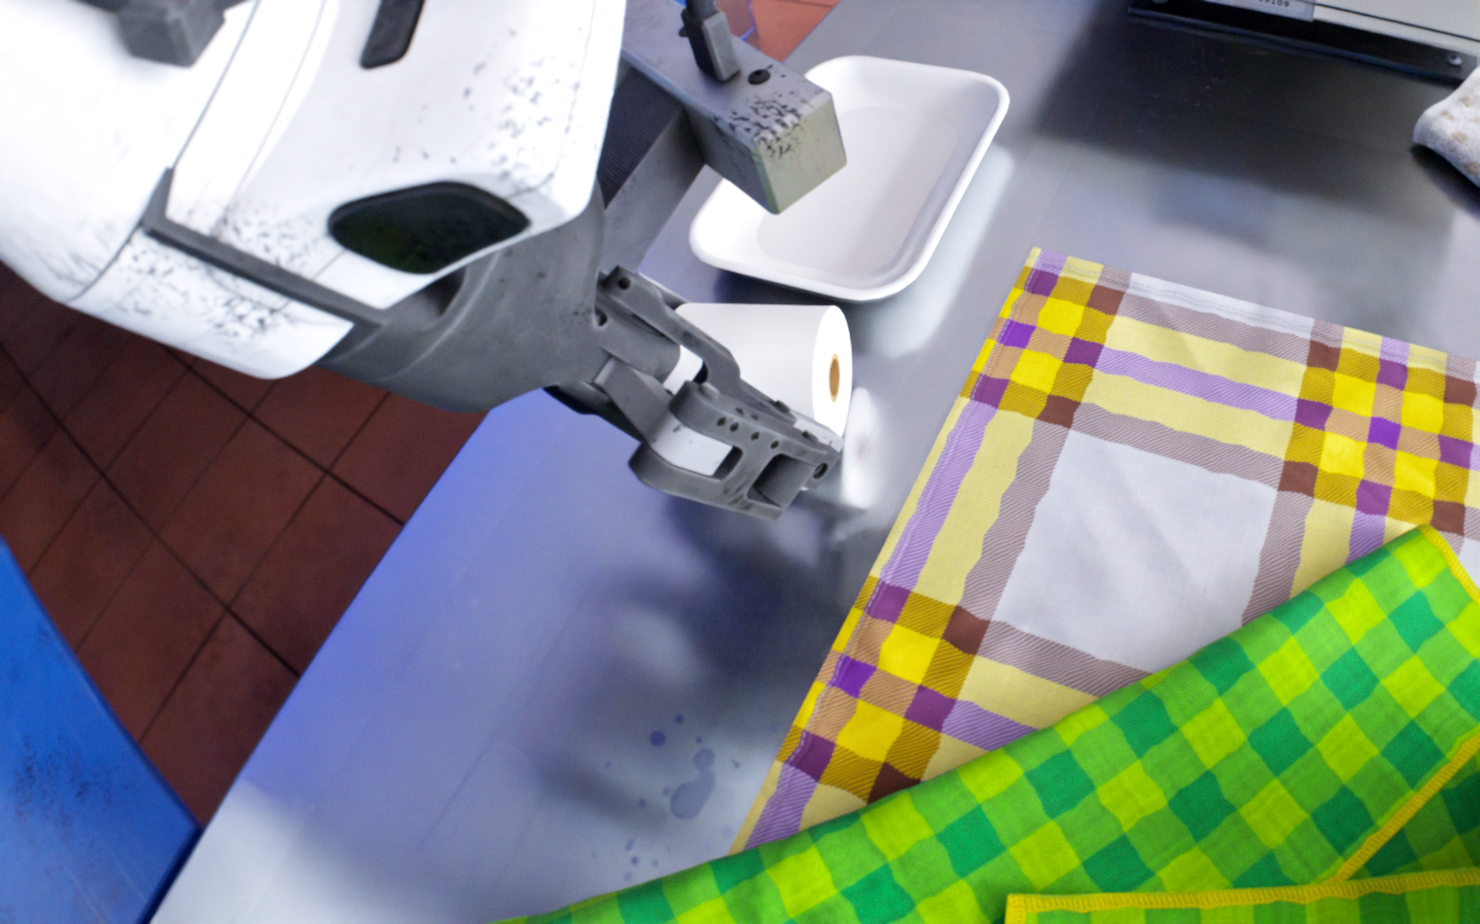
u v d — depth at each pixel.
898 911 0.210
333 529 1.240
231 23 0.107
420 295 0.162
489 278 0.170
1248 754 0.240
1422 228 0.385
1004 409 0.332
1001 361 0.347
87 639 1.063
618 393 0.206
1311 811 0.228
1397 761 0.235
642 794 0.241
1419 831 0.221
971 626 0.277
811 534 0.302
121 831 0.247
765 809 0.238
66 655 0.299
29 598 0.317
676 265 0.390
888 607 0.282
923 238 0.379
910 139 0.432
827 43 0.501
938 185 0.407
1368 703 0.248
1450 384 0.327
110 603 1.114
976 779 0.231
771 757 0.250
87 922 0.216
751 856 0.217
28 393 1.435
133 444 1.346
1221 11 0.497
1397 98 0.447
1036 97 0.457
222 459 1.328
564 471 0.320
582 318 0.195
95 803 0.253
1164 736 0.241
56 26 0.084
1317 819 0.227
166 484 1.287
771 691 0.264
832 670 0.268
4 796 0.244
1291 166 0.415
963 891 0.216
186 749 0.965
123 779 0.263
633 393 0.204
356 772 0.238
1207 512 0.299
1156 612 0.277
